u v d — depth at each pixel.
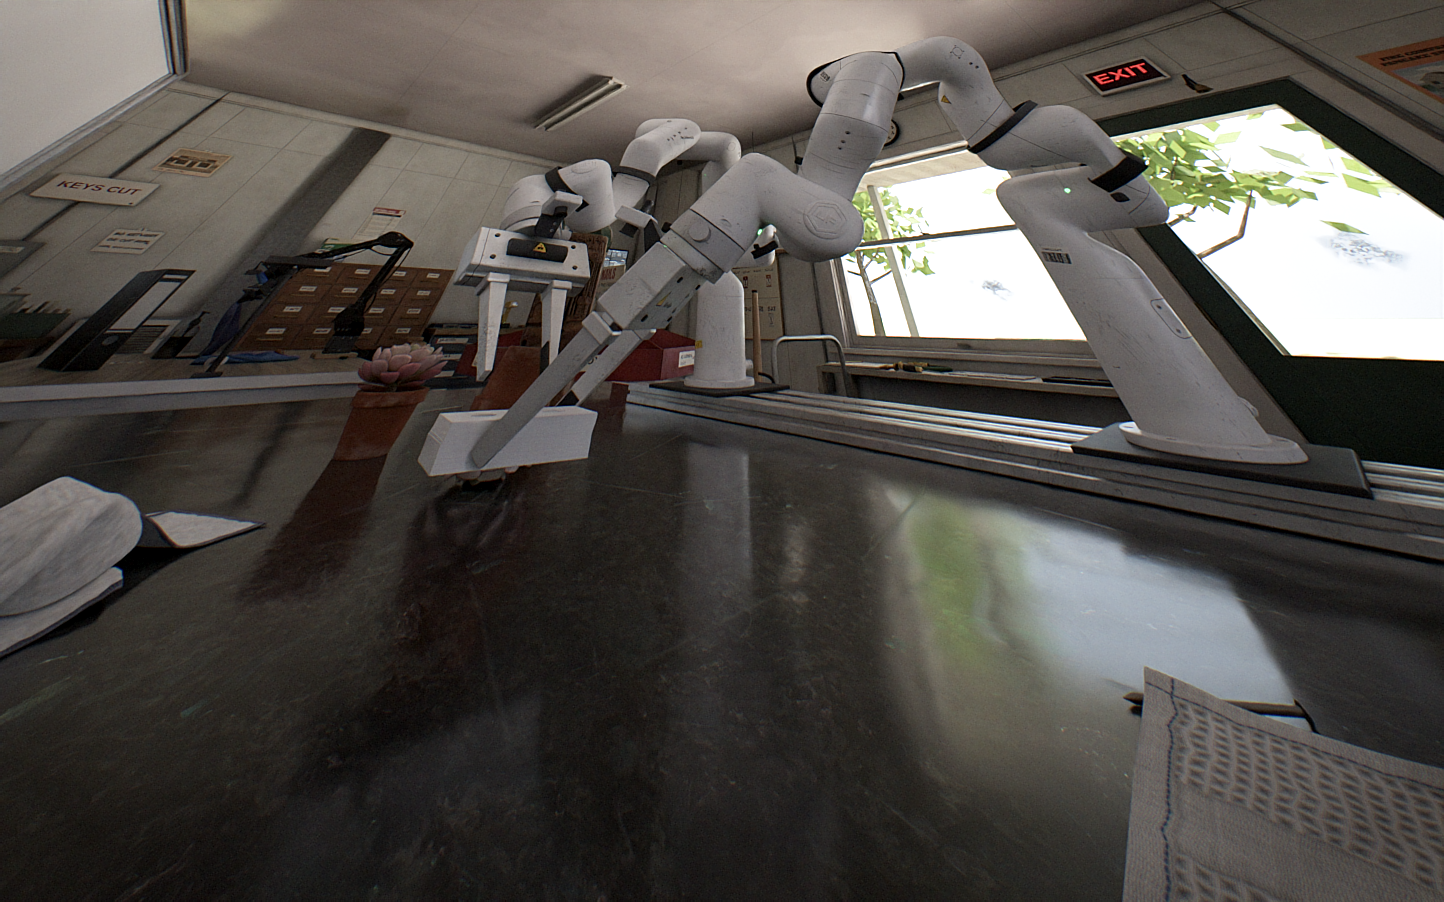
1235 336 1.458
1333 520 0.278
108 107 0.775
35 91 0.593
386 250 2.996
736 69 2.700
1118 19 2.234
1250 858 0.108
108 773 0.129
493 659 0.174
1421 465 1.129
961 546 0.265
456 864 0.108
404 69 2.726
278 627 0.191
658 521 0.295
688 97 3.041
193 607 0.204
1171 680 0.158
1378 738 0.143
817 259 0.369
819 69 0.608
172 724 0.145
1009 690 0.161
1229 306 1.505
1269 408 1.322
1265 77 1.785
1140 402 0.379
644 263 0.321
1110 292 0.431
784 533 0.280
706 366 0.699
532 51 2.535
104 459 0.416
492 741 0.140
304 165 3.007
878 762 0.134
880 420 0.477
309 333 2.340
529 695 0.157
